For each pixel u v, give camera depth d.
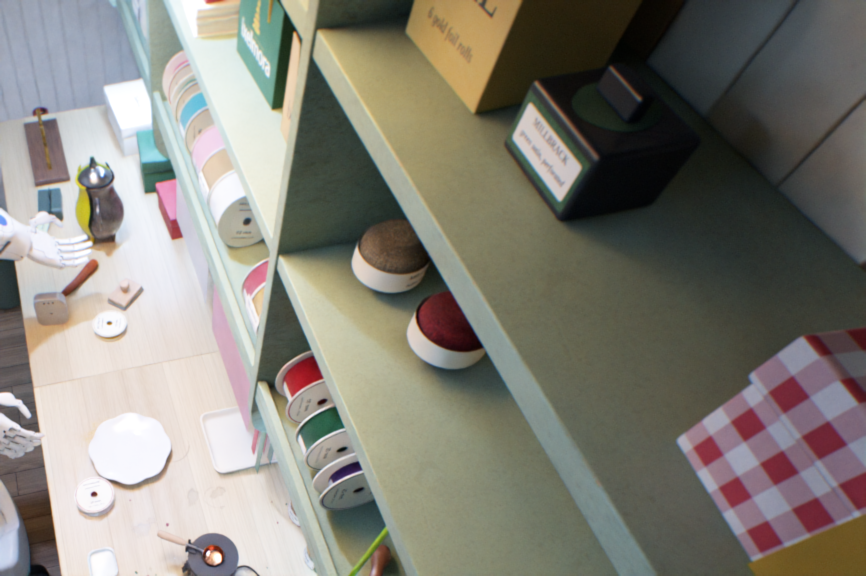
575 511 0.578
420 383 0.650
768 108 0.420
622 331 0.369
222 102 0.884
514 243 0.405
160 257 1.712
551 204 0.414
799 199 0.412
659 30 0.479
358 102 0.484
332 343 0.677
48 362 1.551
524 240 0.406
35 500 2.398
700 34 0.452
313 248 0.746
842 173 0.389
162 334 1.584
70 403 1.492
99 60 2.272
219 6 0.931
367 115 0.475
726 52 0.438
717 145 0.443
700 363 0.357
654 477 0.324
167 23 1.214
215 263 1.082
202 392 1.498
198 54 0.941
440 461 0.606
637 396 0.348
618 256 0.397
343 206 0.700
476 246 0.405
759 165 0.430
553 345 0.366
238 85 0.902
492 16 0.429
